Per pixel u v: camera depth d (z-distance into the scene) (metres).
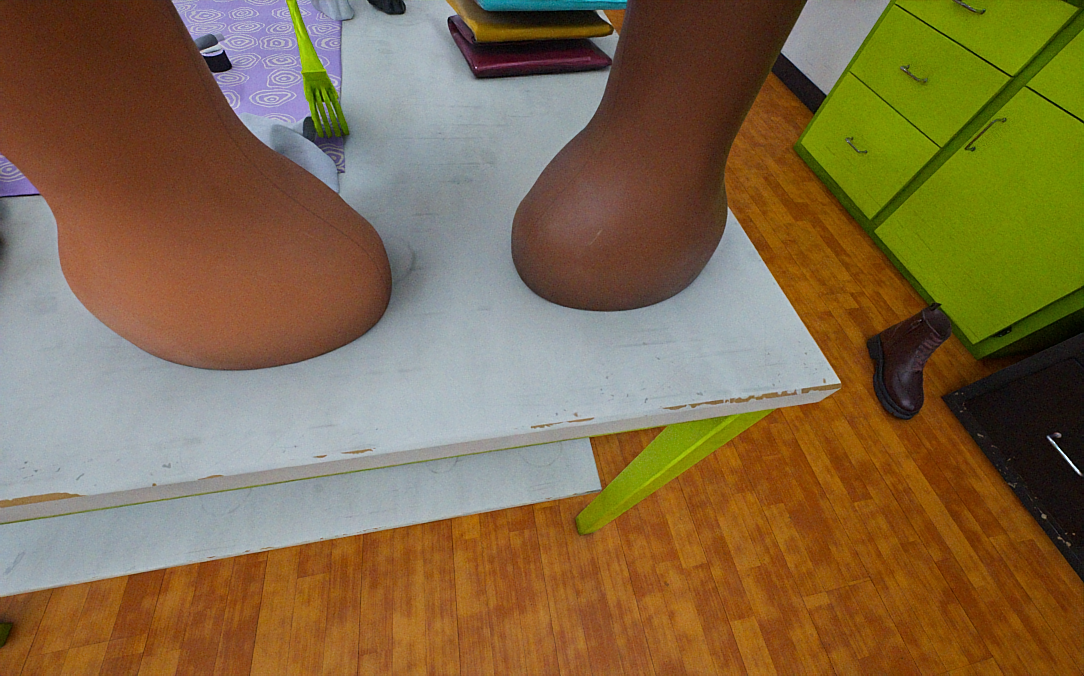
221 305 0.204
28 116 0.133
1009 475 1.140
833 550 0.999
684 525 0.994
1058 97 1.132
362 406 0.250
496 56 0.482
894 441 1.183
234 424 0.236
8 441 0.219
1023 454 1.091
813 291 1.489
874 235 1.684
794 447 1.139
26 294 0.268
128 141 0.150
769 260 1.557
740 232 0.379
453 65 0.497
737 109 0.201
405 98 0.445
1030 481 1.083
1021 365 1.093
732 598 0.919
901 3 1.487
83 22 0.126
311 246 0.221
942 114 1.398
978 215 1.329
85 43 0.129
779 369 0.298
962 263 1.384
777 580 0.949
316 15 0.530
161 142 0.157
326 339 0.254
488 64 0.475
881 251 1.658
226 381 0.250
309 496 0.681
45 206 0.310
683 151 0.216
